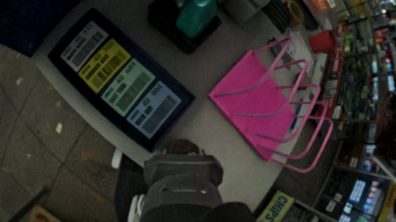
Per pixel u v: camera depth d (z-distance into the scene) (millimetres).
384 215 706
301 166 1659
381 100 859
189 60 308
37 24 151
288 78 414
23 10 101
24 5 97
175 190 114
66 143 814
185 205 97
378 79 951
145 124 274
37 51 189
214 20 284
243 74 333
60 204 750
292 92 202
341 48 1763
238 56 349
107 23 240
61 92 218
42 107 738
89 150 881
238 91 221
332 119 1363
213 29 272
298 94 433
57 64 205
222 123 334
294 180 1619
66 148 813
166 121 289
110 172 931
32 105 699
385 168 60
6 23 82
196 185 126
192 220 83
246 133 336
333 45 419
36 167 693
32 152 687
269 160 388
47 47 199
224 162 338
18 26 110
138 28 270
